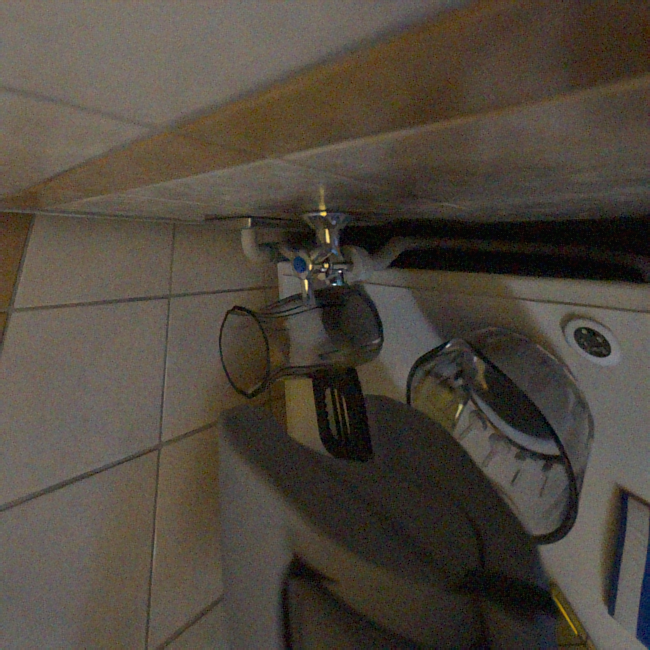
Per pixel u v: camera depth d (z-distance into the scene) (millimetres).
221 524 152
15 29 53
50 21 51
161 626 334
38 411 329
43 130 103
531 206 252
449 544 91
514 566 85
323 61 63
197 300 479
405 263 611
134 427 377
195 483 398
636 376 254
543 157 119
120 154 129
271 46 56
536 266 617
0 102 83
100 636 304
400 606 82
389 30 52
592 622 237
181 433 407
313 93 73
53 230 390
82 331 375
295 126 94
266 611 106
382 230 657
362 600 86
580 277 373
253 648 109
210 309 488
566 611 240
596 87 70
